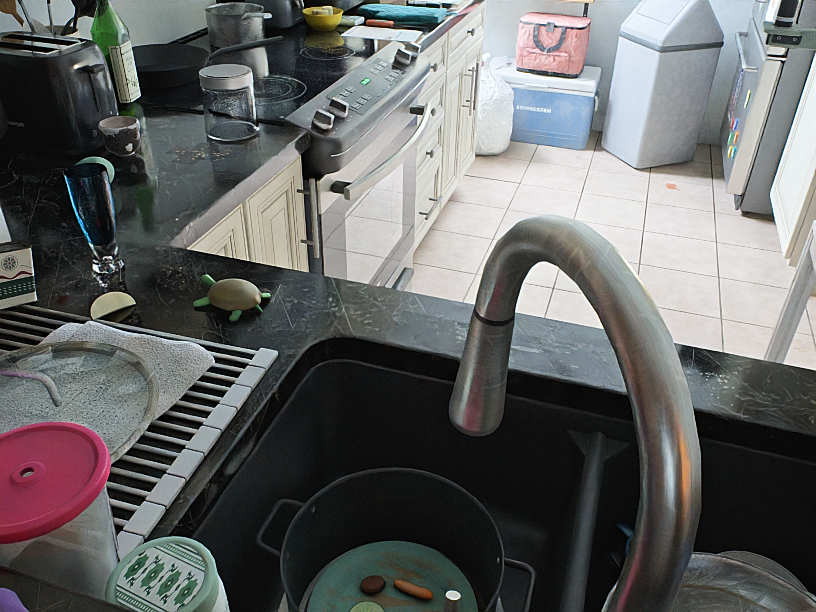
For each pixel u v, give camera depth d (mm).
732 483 868
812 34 1180
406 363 935
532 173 3667
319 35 2231
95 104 1412
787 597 731
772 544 891
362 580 872
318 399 976
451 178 3101
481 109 3641
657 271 2878
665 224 3222
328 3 2381
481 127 3686
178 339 921
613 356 914
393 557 906
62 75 1334
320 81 1837
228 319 966
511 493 984
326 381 974
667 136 3656
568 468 919
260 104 1680
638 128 3624
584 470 842
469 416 513
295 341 928
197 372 837
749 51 3387
